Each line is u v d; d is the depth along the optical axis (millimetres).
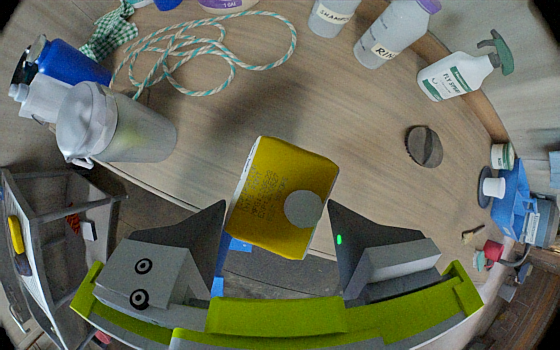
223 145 346
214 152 345
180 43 303
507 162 347
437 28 263
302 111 356
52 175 677
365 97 368
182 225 90
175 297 53
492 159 424
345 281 87
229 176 350
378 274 63
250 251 1254
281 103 352
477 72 206
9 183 243
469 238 419
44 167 623
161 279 55
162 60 320
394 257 64
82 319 998
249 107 346
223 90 339
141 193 1165
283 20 335
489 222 460
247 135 349
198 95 329
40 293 276
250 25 334
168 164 337
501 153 374
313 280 1328
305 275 1318
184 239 77
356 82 364
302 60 350
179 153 338
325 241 376
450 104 398
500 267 1883
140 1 267
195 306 61
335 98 361
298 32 345
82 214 912
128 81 313
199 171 344
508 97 242
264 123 351
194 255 75
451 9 181
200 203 347
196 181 344
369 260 65
